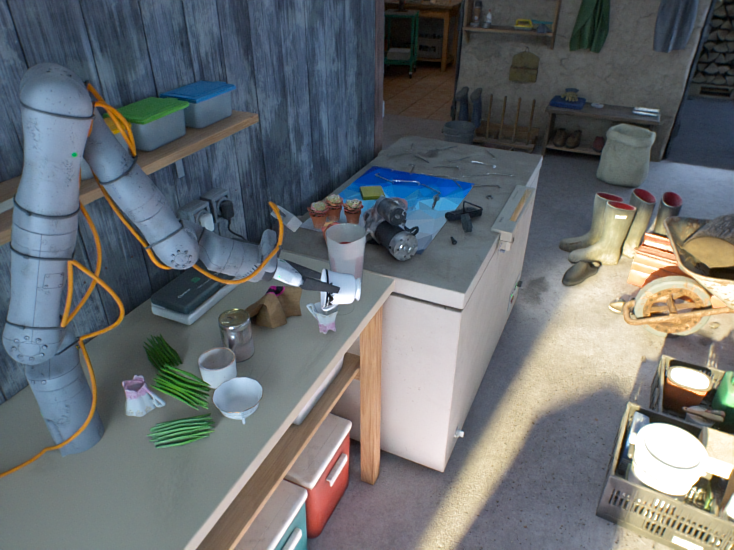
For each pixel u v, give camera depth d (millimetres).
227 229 1855
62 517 1006
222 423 1192
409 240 1801
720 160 4967
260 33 1777
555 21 4596
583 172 4741
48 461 1110
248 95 1796
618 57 4673
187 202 1649
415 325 1821
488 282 2061
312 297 1590
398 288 1776
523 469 2177
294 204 2221
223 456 1119
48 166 817
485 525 1975
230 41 1659
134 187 919
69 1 1174
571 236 3781
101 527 989
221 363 1320
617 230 3312
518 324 2957
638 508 1896
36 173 818
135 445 1143
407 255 1827
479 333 2149
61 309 1025
